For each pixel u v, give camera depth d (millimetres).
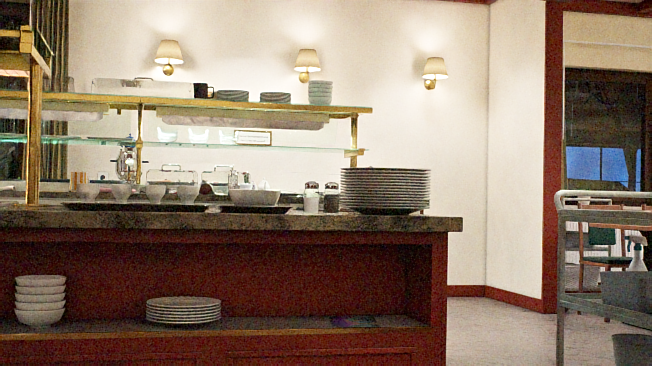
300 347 1983
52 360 1840
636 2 7781
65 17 6510
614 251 7643
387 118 7261
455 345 4879
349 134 7174
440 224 2022
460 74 7435
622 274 3126
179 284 2125
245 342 1951
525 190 6731
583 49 7739
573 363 4400
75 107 4335
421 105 7340
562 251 3221
